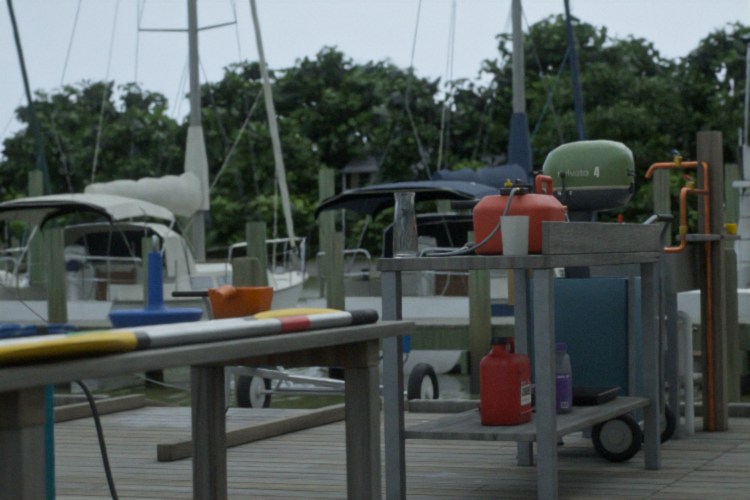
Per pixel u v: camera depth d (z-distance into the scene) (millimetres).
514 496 5820
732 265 11828
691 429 7584
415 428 5491
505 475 6363
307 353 3844
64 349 2653
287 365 3863
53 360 2736
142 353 2881
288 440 7723
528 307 6643
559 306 6815
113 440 7887
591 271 7547
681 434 7634
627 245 6046
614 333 6732
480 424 5573
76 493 6125
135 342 2918
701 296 7749
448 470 6554
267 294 3934
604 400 6240
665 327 7626
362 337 3723
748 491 5821
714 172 7722
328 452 7227
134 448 7542
